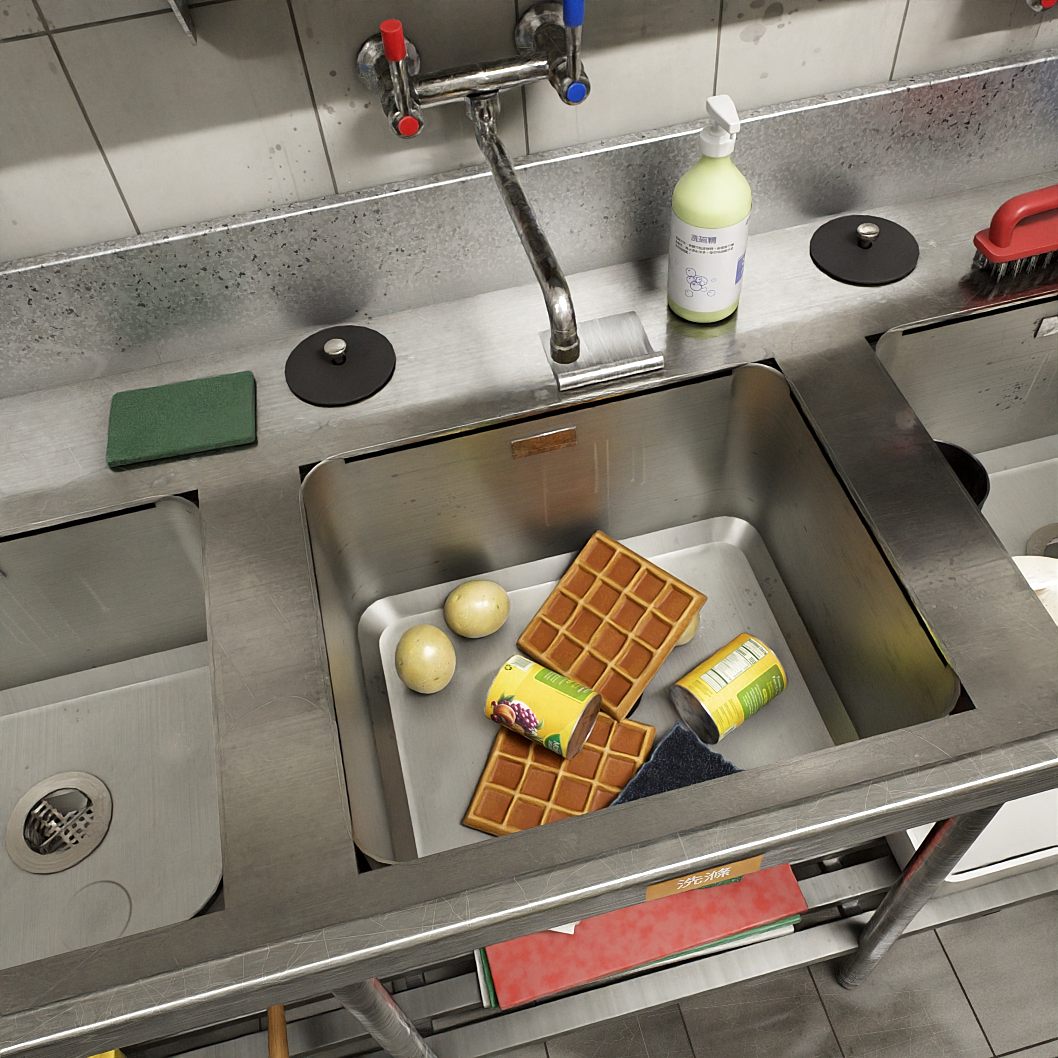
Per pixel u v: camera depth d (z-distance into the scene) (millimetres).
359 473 1043
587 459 1114
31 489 1019
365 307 1125
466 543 1179
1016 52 1101
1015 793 790
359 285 1101
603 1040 1457
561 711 1042
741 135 1071
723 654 1094
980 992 1462
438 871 761
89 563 1049
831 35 1031
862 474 959
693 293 1063
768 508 1189
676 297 1084
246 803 804
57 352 1073
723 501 1236
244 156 979
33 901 1053
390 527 1123
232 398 1064
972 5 1044
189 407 1061
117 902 1047
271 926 745
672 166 1080
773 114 1063
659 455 1140
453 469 1074
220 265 1040
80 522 1000
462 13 924
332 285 1092
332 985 745
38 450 1051
